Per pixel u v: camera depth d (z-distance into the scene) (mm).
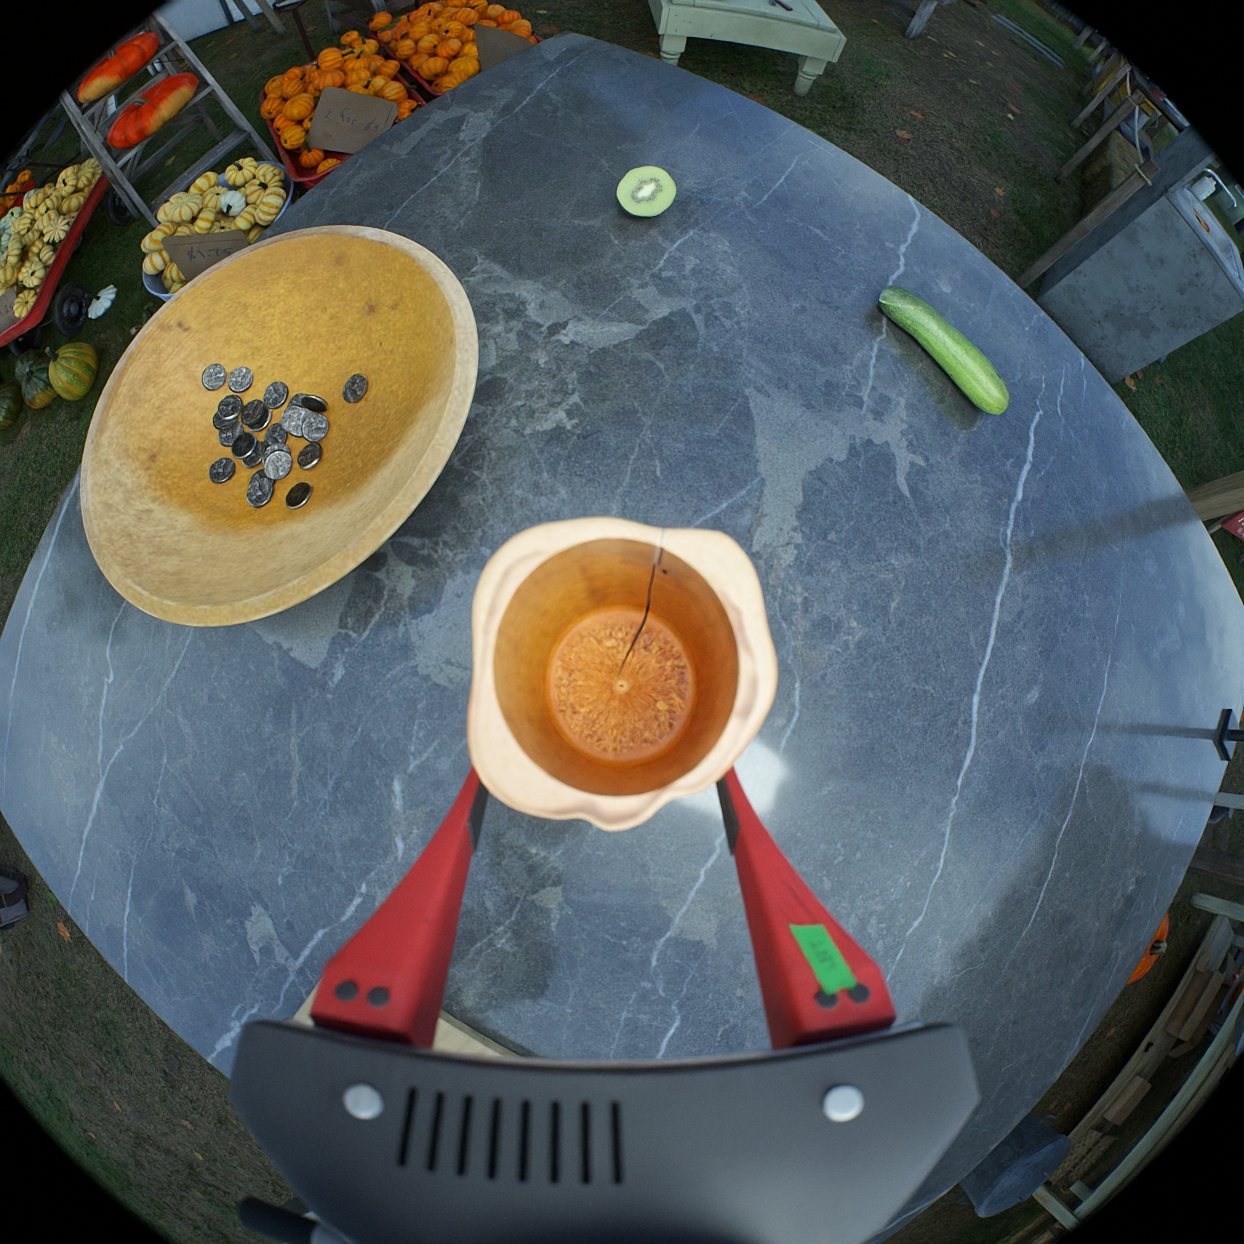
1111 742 467
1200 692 486
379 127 1093
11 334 1014
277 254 365
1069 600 475
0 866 1134
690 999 423
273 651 425
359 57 992
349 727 425
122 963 382
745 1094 62
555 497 449
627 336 464
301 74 1057
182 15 1188
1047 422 491
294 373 423
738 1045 421
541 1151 54
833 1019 79
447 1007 410
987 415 484
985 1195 797
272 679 423
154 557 356
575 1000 417
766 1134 55
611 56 504
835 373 474
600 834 431
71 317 1224
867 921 437
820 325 478
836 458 467
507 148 478
